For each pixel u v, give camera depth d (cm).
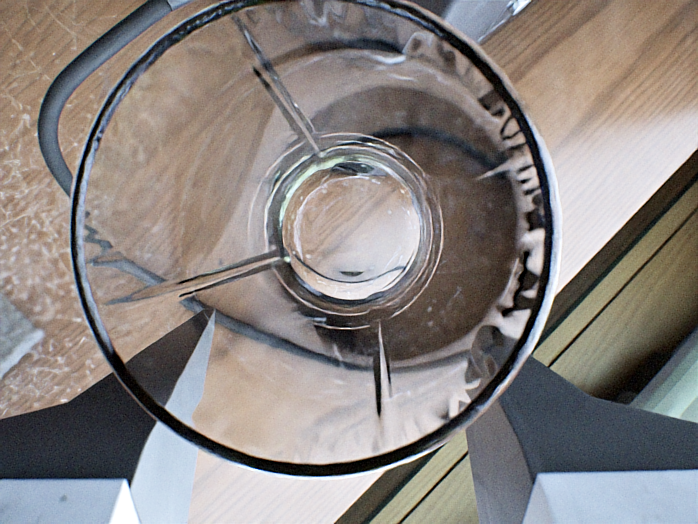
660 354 48.9
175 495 10.5
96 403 9.9
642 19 39.6
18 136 33.1
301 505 34.2
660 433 9.2
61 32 33.8
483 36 32.7
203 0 35.2
